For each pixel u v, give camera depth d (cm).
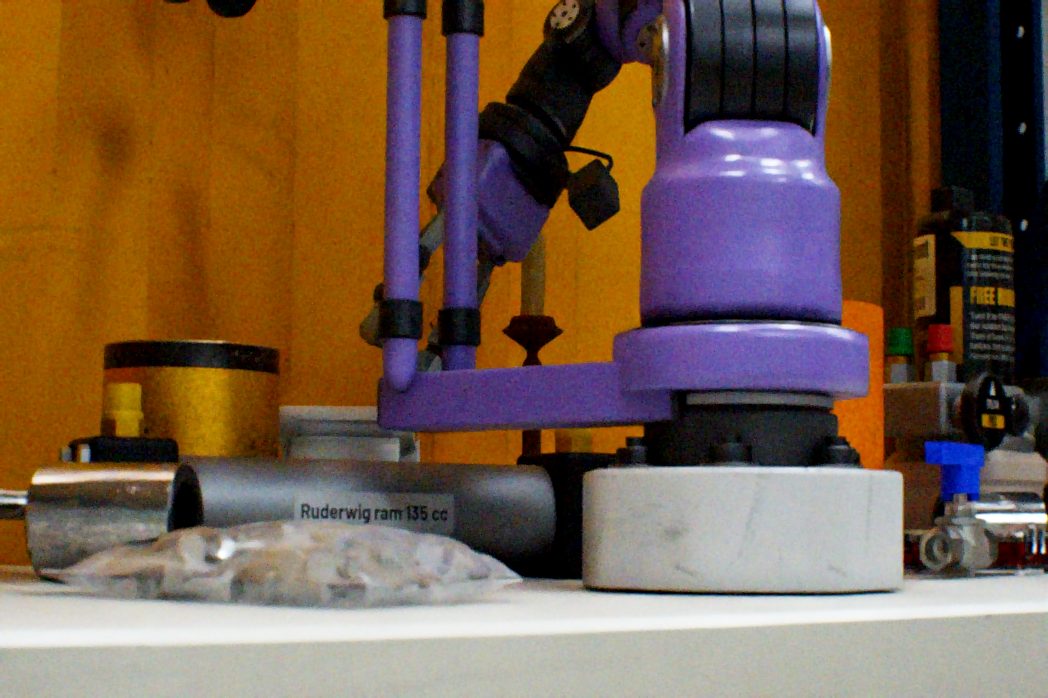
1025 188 163.7
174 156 127.8
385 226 93.1
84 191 122.0
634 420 83.6
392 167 93.0
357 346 136.2
